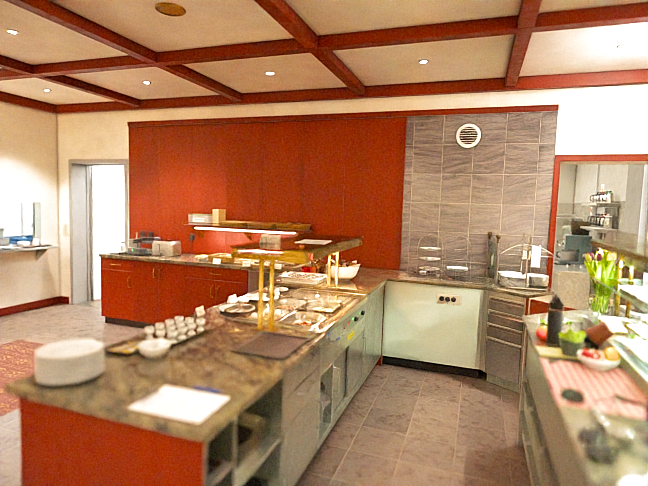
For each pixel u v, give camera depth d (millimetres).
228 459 1715
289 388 2190
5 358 4316
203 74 4530
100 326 5469
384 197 4858
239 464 1870
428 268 4462
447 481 2597
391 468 2708
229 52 3641
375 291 3870
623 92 4053
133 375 1896
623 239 5172
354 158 4942
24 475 1794
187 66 4272
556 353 2201
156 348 2185
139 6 2960
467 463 2785
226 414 1577
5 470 2574
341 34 3317
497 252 4072
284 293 3681
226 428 1708
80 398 1666
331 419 2911
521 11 2667
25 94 5692
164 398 1678
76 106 6150
